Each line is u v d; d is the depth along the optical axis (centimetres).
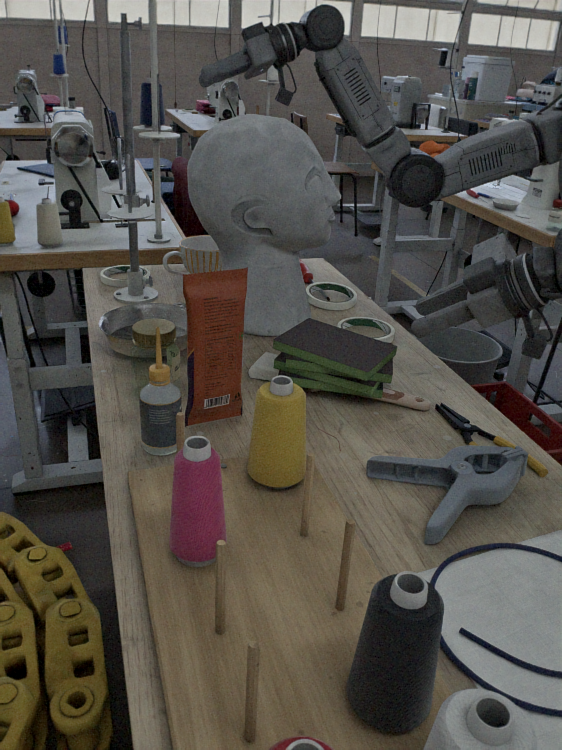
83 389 228.7
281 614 52.5
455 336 236.6
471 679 49.8
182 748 42.0
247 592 54.5
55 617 127.0
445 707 34.1
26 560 140.4
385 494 70.4
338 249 438.7
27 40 549.4
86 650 122.2
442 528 62.7
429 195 120.3
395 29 634.4
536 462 75.3
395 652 40.0
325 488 67.8
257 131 93.6
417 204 120.9
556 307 265.6
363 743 42.9
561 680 50.0
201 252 122.4
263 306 104.5
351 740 43.1
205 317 73.0
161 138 148.8
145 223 185.0
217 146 94.6
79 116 186.8
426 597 40.4
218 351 75.7
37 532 178.2
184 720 43.8
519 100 578.7
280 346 87.4
